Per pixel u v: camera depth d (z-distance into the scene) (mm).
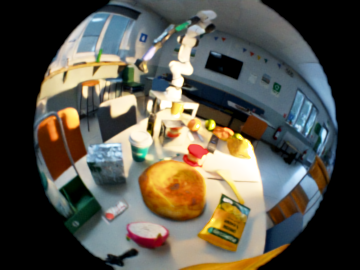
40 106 397
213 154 585
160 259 141
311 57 546
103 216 187
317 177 454
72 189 171
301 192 762
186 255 166
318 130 1957
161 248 173
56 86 721
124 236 169
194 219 274
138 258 124
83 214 134
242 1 533
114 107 685
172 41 2831
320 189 322
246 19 1117
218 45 2523
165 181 349
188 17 1858
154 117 490
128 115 853
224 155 606
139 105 2831
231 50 2473
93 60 1263
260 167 1919
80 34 576
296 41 626
